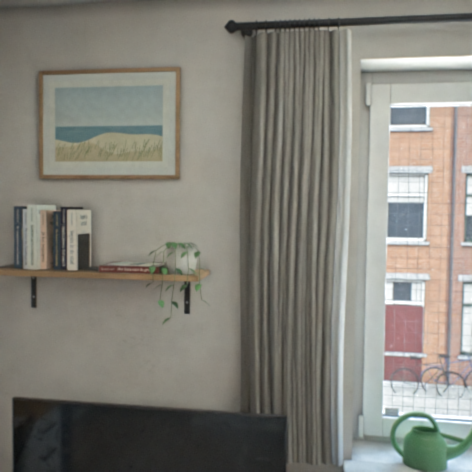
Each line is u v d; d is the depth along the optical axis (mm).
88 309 1992
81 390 2010
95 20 1942
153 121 1913
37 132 1994
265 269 1797
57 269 1849
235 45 1869
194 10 1886
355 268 1839
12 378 2050
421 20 1702
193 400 1946
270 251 1802
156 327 1955
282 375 1809
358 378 2025
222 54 1878
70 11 1955
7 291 2039
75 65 1961
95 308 1988
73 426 1784
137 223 1950
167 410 1732
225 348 1920
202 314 1927
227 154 1890
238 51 1869
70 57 1962
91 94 1944
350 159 1763
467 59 1792
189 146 1909
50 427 1796
